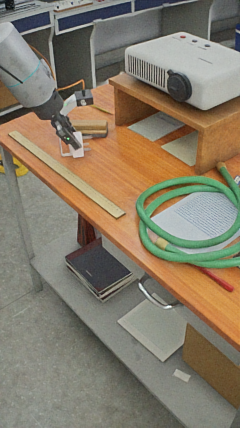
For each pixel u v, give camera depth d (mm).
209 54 1084
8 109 2738
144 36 3579
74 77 2962
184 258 852
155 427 1370
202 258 845
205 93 983
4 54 889
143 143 1218
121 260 1042
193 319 897
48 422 1390
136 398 1451
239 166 1130
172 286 847
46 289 1814
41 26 2261
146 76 1113
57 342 1625
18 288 1821
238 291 831
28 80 950
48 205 2209
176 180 1060
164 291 942
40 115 1044
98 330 1429
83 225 1619
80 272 1542
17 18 2124
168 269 879
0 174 2419
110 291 1508
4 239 2038
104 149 1201
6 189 2316
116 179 1100
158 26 3614
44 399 1453
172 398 1243
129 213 1005
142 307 1485
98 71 3410
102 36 3309
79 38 2692
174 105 1071
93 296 1533
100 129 1236
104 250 1617
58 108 1041
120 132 1265
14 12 2153
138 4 2627
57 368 1543
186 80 994
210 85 973
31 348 1606
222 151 1112
